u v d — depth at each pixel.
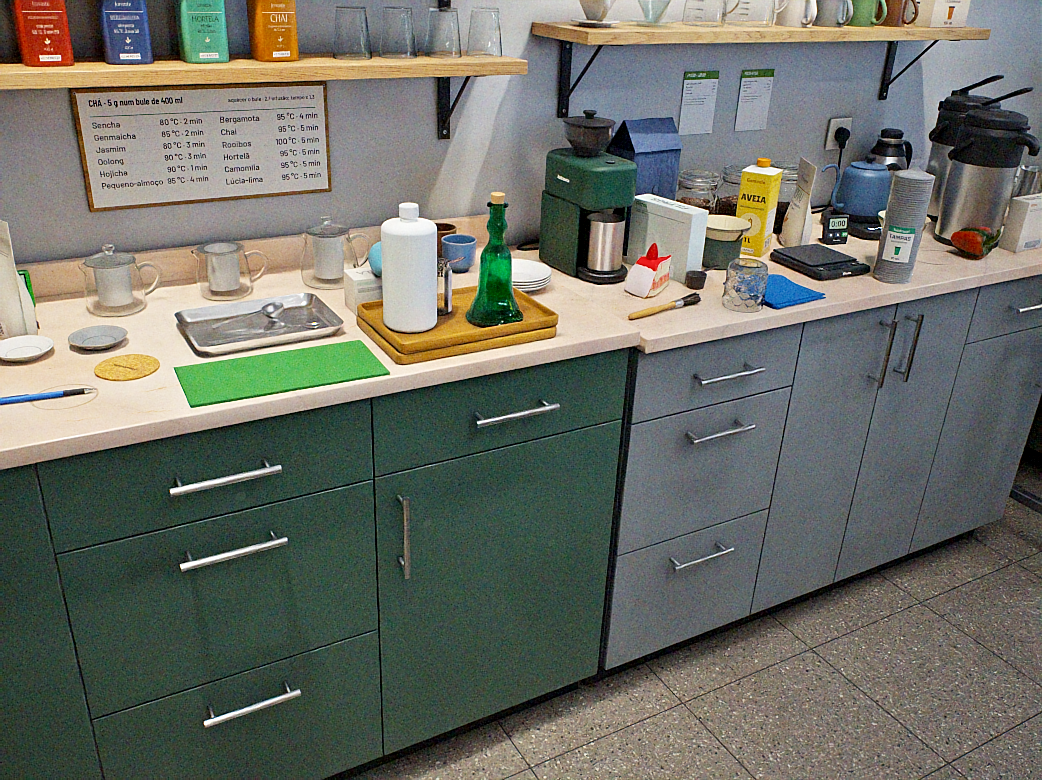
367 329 1.576
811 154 2.525
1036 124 2.956
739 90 2.315
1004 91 2.815
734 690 2.150
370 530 1.572
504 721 2.036
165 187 1.734
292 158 1.829
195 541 1.416
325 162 1.865
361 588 1.613
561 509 1.777
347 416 1.459
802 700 2.130
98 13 1.485
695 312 1.813
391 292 1.507
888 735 2.045
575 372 1.655
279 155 1.814
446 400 1.541
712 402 1.866
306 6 1.734
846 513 2.267
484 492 1.663
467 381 1.546
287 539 1.497
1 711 1.371
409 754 1.944
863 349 2.038
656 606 2.044
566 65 2.043
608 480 1.808
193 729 1.557
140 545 1.373
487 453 1.630
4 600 1.305
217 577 1.461
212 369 1.431
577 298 1.799
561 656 1.952
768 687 2.164
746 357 1.861
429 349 1.492
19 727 1.396
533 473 1.703
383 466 1.532
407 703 1.783
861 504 2.283
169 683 1.496
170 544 1.397
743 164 2.419
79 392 1.342
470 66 1.738
